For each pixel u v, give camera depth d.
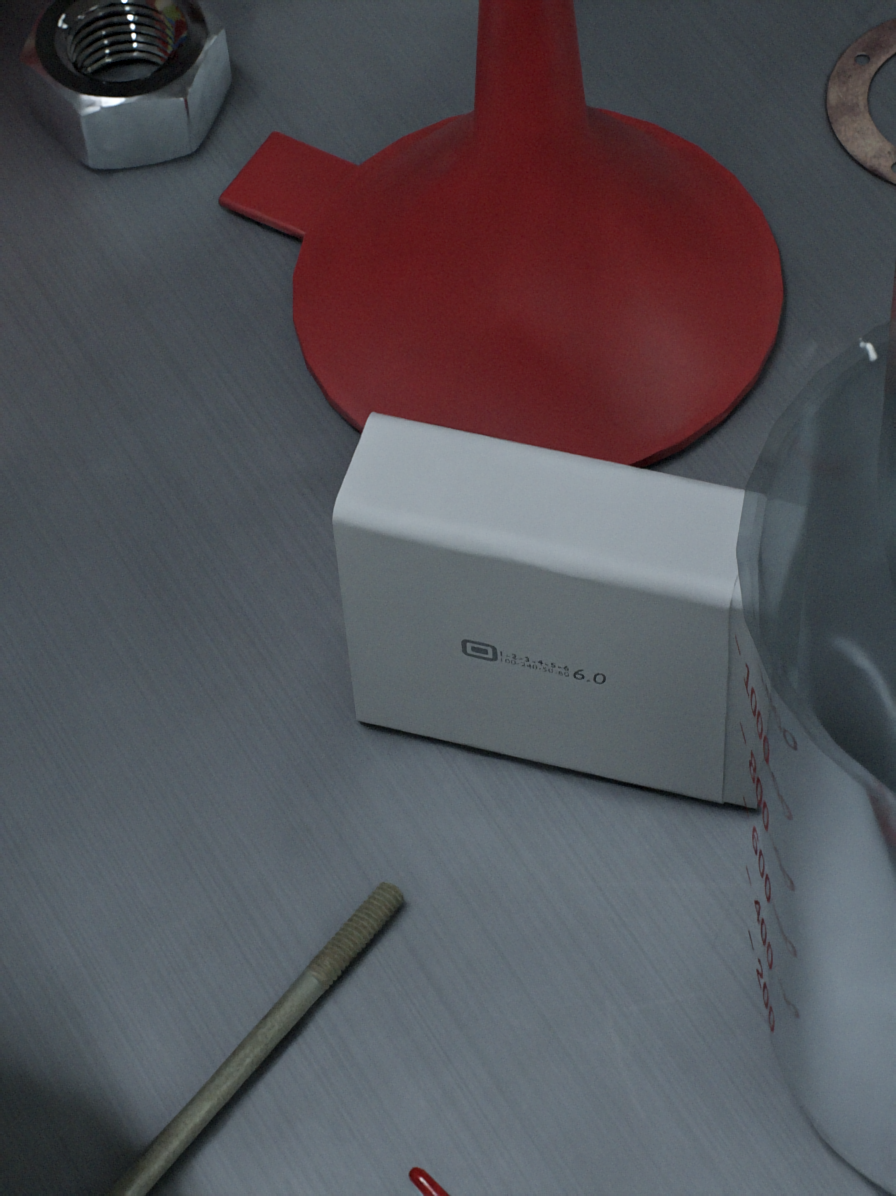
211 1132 0.640
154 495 0.727
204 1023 0.653
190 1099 0.638
